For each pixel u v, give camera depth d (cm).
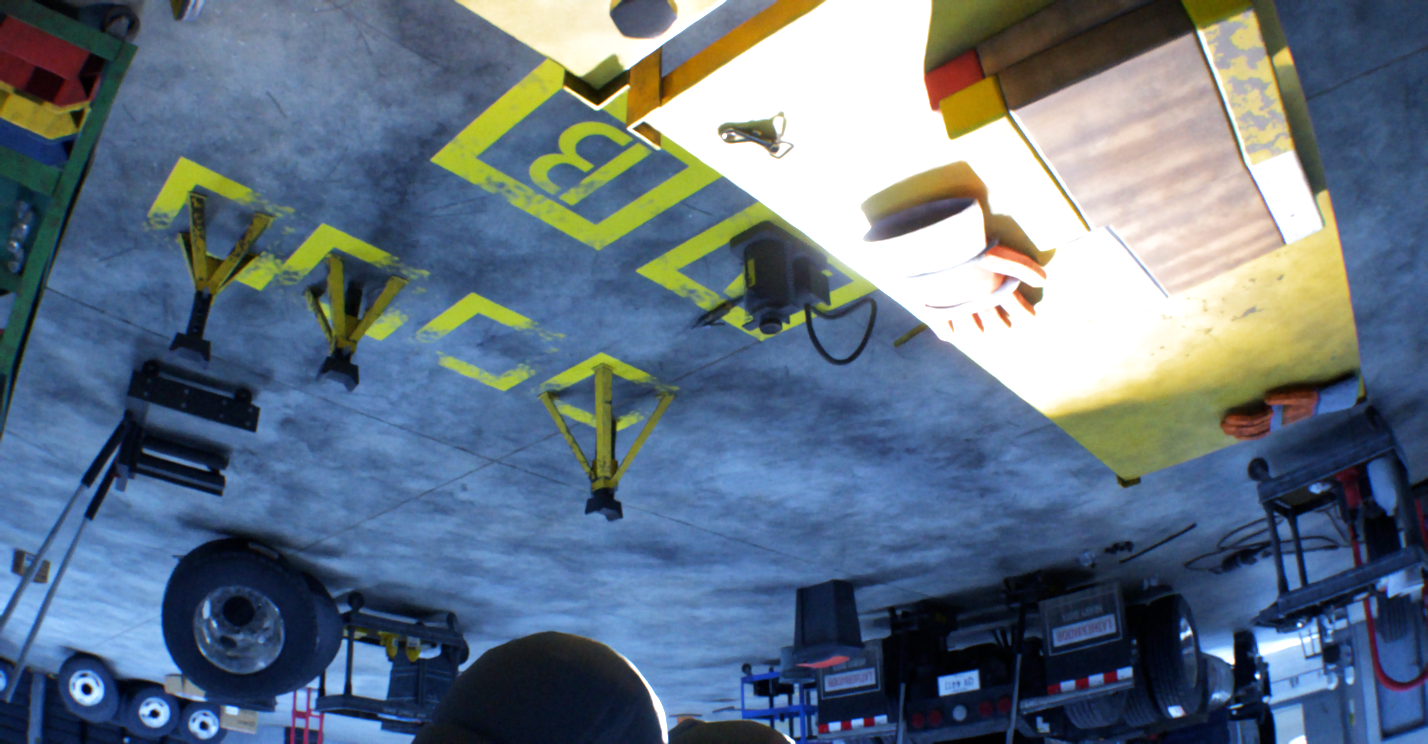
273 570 478.9
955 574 573.7
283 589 482.5
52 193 128.5
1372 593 377.8
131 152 194.1
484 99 193.0
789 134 71.8
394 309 270.6
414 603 622.3
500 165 213.8
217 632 491.8
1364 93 178.0
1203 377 112.6
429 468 387.8
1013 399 338.1
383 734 1798.9
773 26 61.9
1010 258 84.1
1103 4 54.5
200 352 209.1
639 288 265.2
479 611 639.8
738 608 633.2
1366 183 210.6
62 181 130.3
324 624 553.6
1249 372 111.6
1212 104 55.3
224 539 482.9
